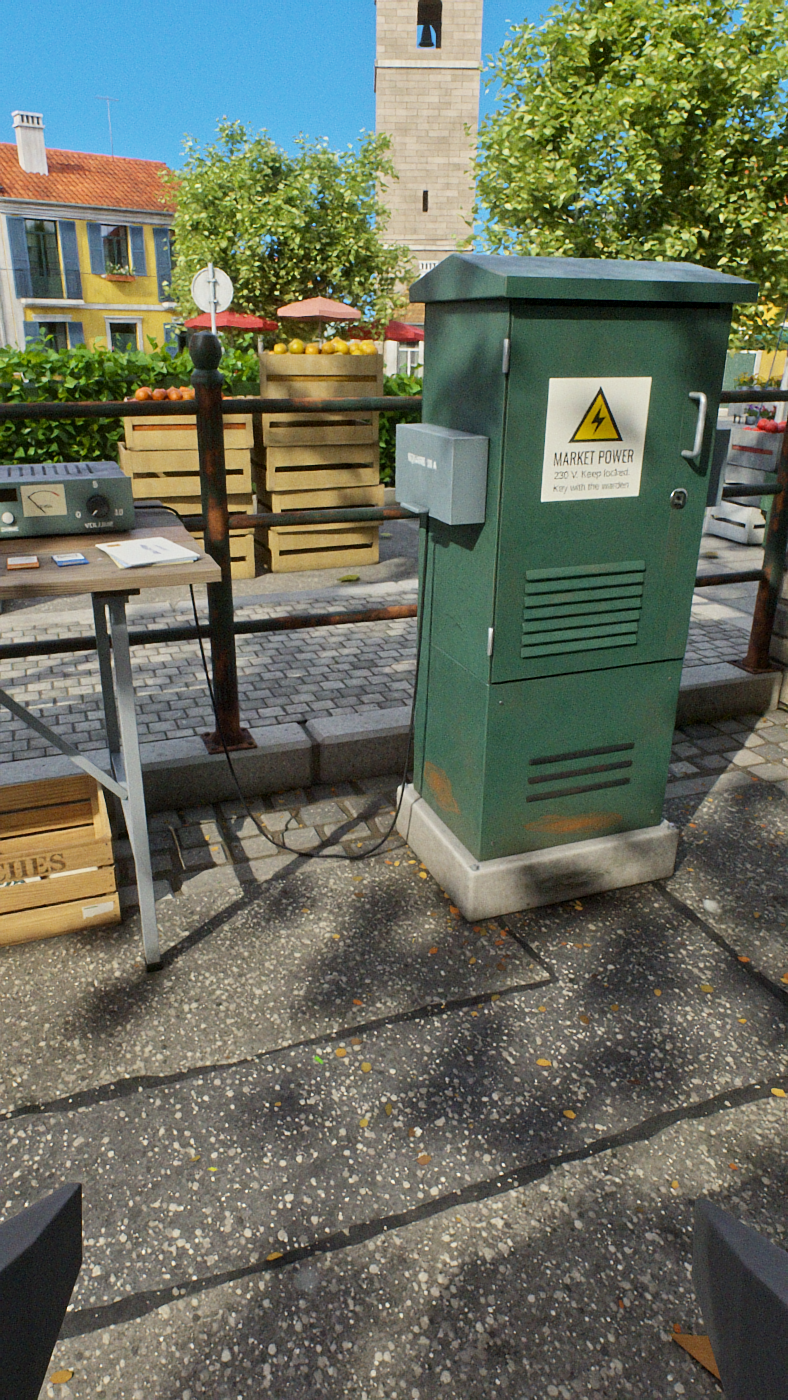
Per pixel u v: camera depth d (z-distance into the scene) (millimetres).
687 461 1652
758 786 2396
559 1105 1401
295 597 3620
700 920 1845
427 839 1980
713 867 2030
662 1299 1120
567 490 1584
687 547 1720
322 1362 1049
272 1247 1180
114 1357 1052
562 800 1837
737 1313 95
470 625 1714
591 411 1547
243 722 2468
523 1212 1230
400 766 2474
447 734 1881
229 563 2165
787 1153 1322
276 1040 1525
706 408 1627
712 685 2777
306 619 2292
